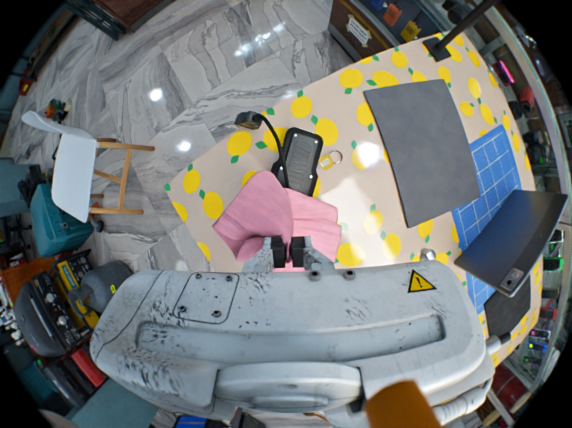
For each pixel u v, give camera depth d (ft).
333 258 1.304
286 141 1.136
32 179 3.288
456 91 1.090
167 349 0.247
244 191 0.686
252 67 3.656
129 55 3.674
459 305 0.258
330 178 1.262
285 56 3.581
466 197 1.178
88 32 3.497
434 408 0.166
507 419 0.650
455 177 1.168
